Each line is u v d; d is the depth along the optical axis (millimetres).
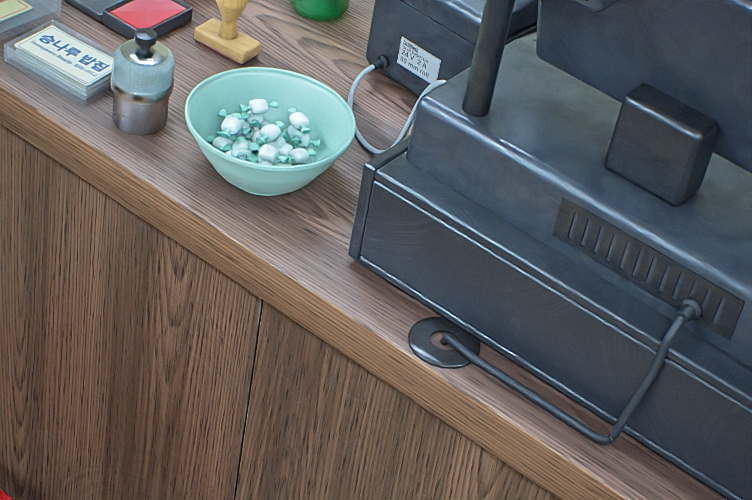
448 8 1507
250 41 1593
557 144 1272
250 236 1392
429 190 1305
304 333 1418
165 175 1439
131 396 1637
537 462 1269
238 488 1588
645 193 1239
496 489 1348
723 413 1195
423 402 1323
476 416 1290
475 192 1297
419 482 1407
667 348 1199
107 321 1605
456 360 1306
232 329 1481
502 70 1342
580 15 1229
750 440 1190
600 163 1261
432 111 1290
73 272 1605
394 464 1418
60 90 1512
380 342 1325
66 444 1761
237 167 1380
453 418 1309
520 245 1268
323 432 1463
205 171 1452
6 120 1524
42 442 1792
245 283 1403
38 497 1853
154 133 1483
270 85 1485
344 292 1354
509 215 1285
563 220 1250
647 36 1194
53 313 1662
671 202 1230
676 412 1223
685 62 1186
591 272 1255
